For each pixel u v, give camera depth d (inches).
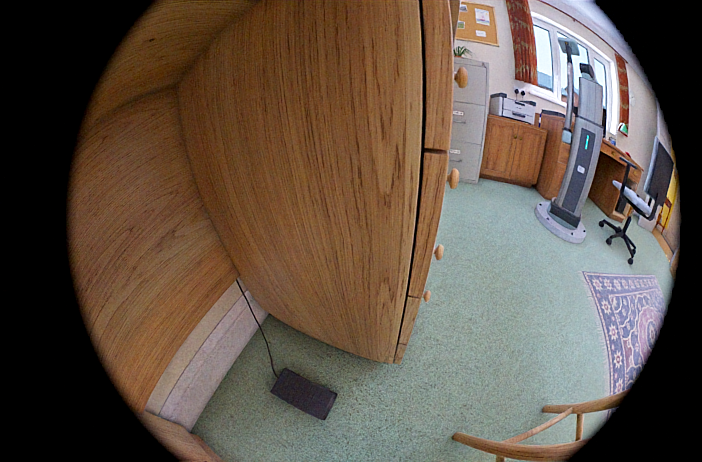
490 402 11.05
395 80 3.93
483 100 42.73
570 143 25.72
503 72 49.53
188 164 9.48
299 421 10.79
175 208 8.95
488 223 38.80
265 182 7.38
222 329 14.71
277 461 5.48
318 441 9.03
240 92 5.29
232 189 8.66
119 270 3.64
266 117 5.62
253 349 17.43
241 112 5.80
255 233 10.02
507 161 53.58
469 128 49.01
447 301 23.85
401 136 4.71
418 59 3.45
